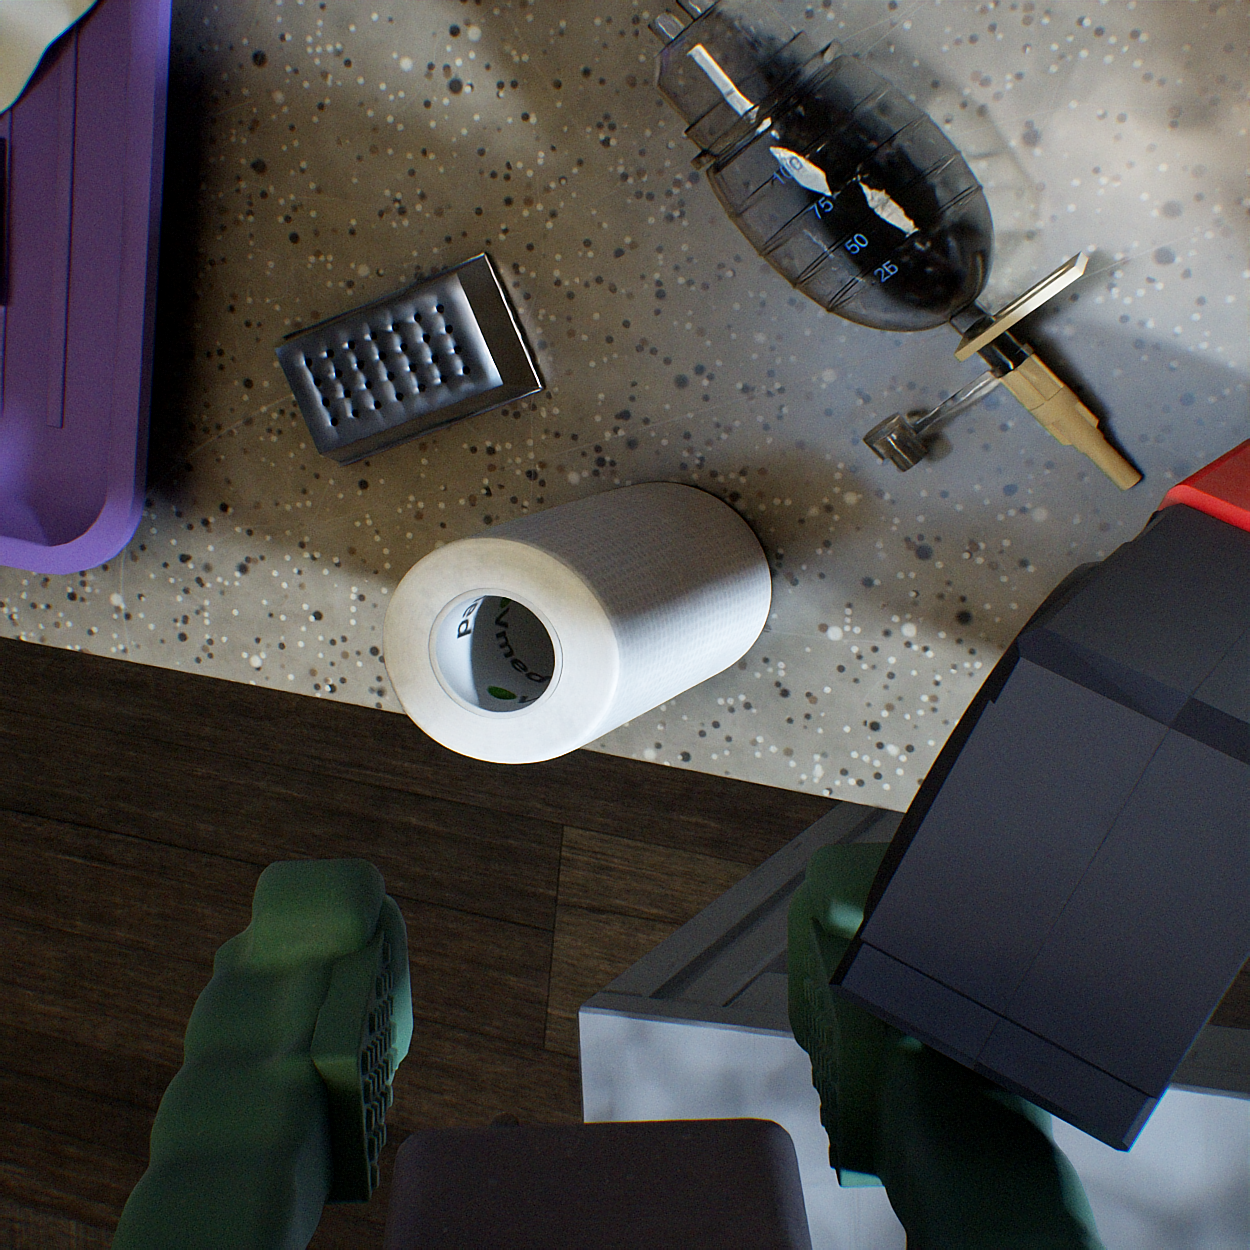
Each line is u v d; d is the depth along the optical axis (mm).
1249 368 391
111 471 466
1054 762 222
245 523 482
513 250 443
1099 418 403
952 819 228
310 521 475
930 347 413
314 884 277
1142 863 221
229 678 492
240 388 475
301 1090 249
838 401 422
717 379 431
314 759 1591
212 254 471
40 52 465
